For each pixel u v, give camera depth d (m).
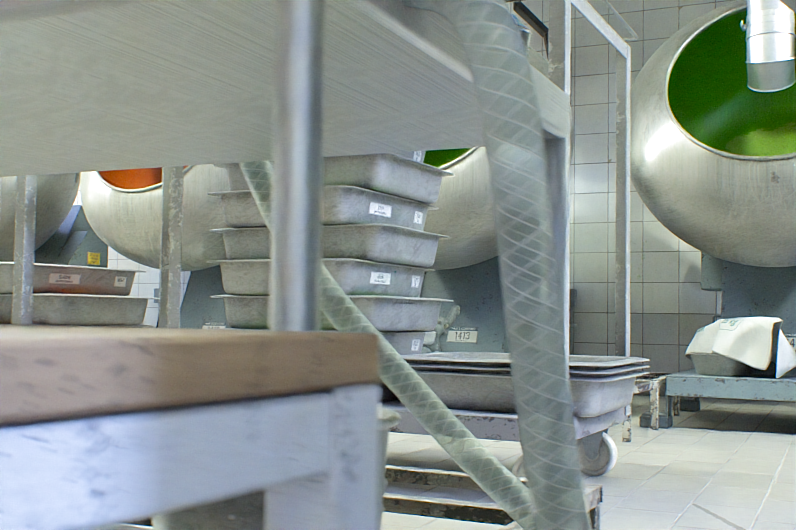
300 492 0.291
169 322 2.666
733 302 4.243
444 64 0.650
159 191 4.681
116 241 4.849
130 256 4.911
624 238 2.735
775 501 2.330
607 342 5.666
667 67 3.928
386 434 0.813
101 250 6.188
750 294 4.230
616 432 3.711
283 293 0.477
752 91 4.437
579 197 5.778
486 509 1.218
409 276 2.836
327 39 0.595
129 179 5.536
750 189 3.553
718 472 2.775
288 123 0.481
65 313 2.948
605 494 2.391
